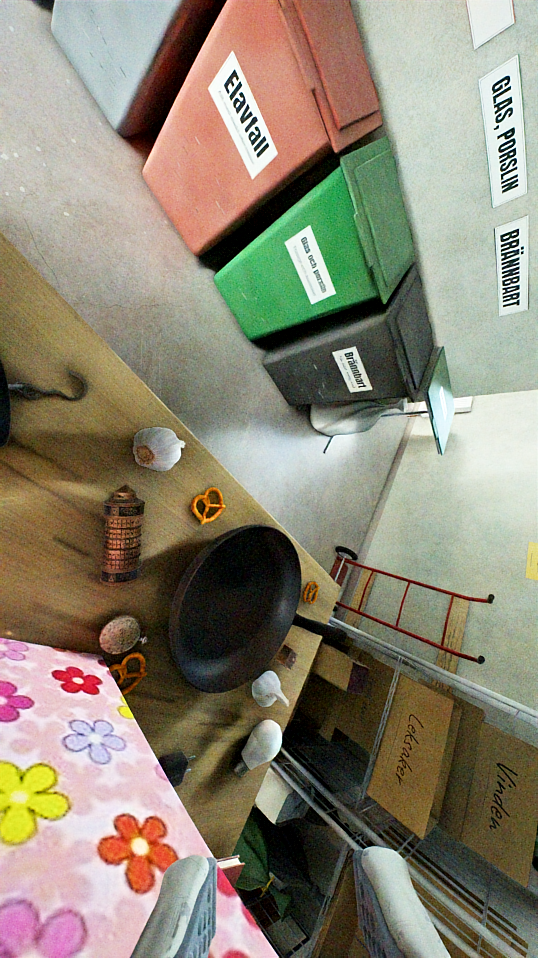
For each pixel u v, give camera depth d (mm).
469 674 1759
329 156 928
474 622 1921
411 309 1207
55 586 288
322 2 656
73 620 301
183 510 393
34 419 268
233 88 759
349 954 1110
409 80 916
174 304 1255
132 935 101
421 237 1270
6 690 198
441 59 846
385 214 976
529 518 2147
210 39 693
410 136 1030
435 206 1161
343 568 2530
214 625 439
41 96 844
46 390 269
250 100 765
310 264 1082
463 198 1100
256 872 1190
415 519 2659
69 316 283
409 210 1213
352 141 815
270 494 1789
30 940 84
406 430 3473
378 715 1573
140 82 853
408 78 913
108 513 297
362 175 845
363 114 833
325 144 772
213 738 453
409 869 899
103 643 315
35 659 251
